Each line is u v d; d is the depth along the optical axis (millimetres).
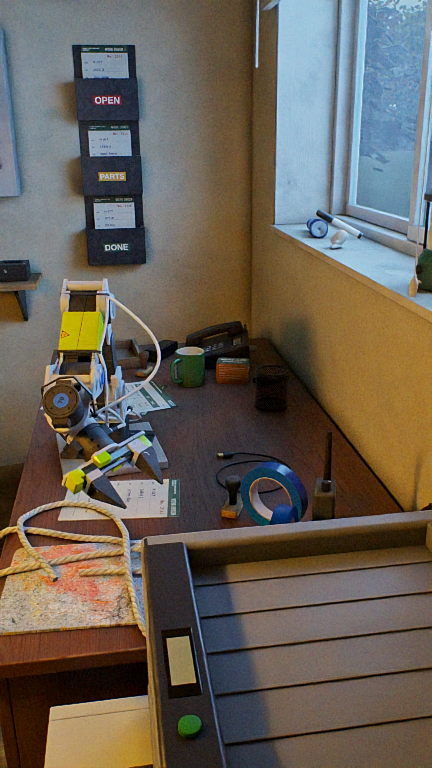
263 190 2209
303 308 1820
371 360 1347
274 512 989
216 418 1617
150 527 1169
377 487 1292
